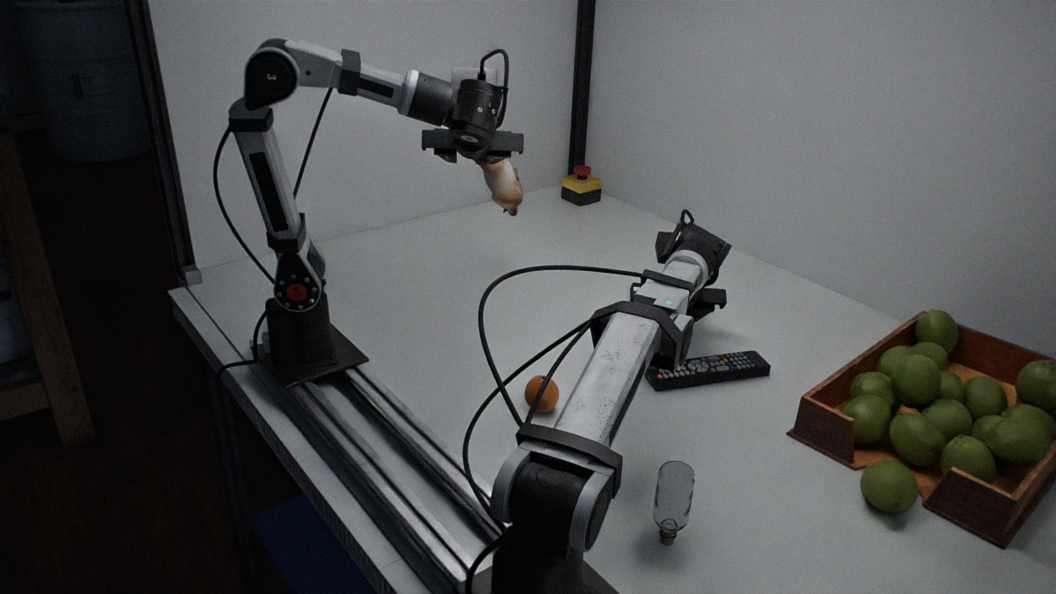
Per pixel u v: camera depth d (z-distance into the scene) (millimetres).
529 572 676
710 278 1102
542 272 1490
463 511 910
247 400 1117
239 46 1350
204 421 2412
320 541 1677
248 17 1340
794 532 895
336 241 1593
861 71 1303
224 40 1331
